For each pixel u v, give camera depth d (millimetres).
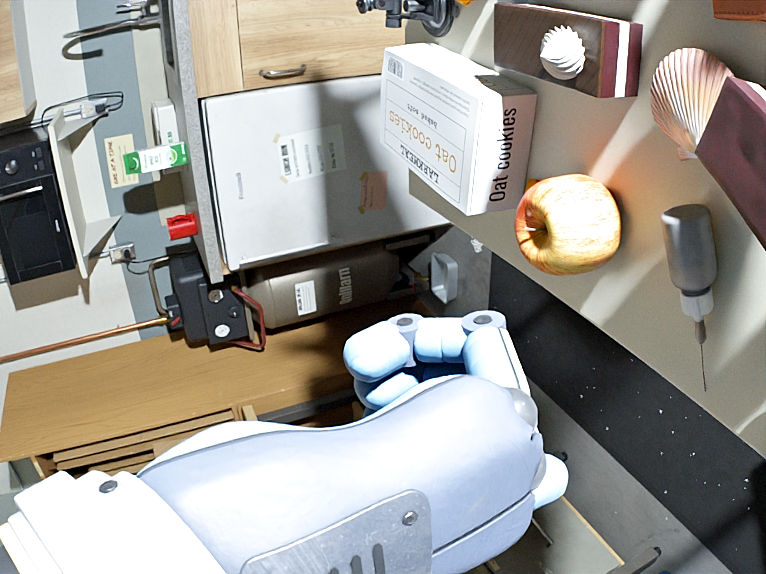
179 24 1447
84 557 76
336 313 2563
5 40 1481
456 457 114
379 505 106
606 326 448
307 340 2390
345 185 1871
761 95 239
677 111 301
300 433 113
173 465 103
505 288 1948
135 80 1993
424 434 115
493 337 154
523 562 1428
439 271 2341
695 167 328
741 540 1107
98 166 2075
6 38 1480
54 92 1878
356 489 107
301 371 2209
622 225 407
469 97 453
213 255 1795
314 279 2195
